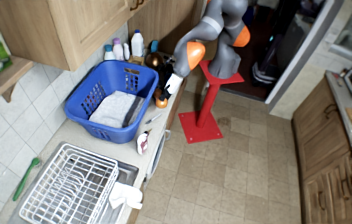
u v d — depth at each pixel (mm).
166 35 1616
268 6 4358
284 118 2625
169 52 1735
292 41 3018
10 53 685
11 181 847
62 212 825
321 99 1940
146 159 1066
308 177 1799
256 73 2849
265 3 4329
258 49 3772
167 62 1641
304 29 2711
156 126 1216
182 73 1042
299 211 1811
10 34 602
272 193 1919
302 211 1794
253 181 1990
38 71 862
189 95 2718
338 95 1649
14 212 799
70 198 892
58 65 656
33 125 923
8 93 659
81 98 1056
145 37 1688
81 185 916
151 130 1193
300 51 2064
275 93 2599
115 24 840
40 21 526
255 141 2324
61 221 821
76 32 607
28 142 914
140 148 1010
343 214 1206
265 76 2795
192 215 1722
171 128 2321
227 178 1986
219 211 1766
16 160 857
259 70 2820
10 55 634
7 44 648
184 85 2398
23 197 851
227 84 2958
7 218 777
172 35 1600
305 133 2083
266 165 2126
